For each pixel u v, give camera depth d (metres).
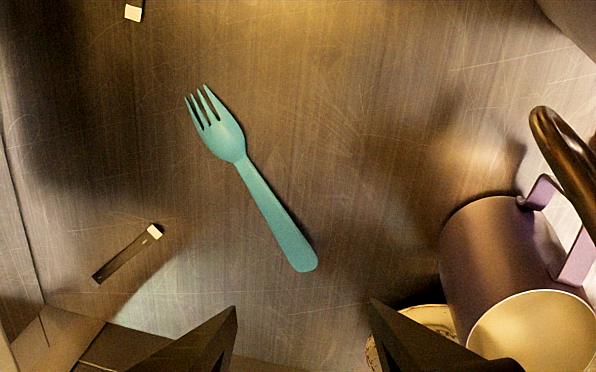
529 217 0.257
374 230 0.317
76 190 0.353
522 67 0.245
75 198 0.357
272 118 0.290
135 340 0.586
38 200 0.367
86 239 0.377
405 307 0.345
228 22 0.265
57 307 0.434
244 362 0.575
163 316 0.405
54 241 0.387
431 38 0.248
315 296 0.357
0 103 0.326
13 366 0.237
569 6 0.128
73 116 0.319
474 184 0.285
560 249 0.237
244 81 0.282
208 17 0.266
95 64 0.295
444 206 0.297
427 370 0.105
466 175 0.283
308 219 0.323
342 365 0.391
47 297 0.429
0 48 0.302
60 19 0.283
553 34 0.232
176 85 0.292
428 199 0.297
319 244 0.332
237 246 0.348
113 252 0.378
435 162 0.283
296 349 0.392
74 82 0.305
